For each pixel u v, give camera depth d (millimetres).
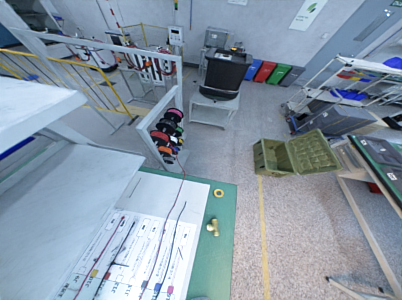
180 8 2765
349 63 1627
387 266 1029
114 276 471
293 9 2482
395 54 2813
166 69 2351
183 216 622
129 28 3293
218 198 709
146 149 1753
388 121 2846
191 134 2032
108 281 462
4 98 126
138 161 381
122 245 530
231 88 1558
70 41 765
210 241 580
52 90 143
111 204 301
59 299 425
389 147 1128
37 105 125
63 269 226
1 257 227
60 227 263
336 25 2573
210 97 1698
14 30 766
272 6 2496
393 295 998
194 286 485
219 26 2924
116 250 518
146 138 586
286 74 3400
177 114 862
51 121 134
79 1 2972
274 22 2698
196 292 476
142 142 1824
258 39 3013
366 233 1195
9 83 143
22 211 274
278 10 2530
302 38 2852
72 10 3160
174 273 493
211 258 543
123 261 499
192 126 2158
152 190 687
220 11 2694
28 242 244
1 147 106
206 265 527
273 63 3192
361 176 1179
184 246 548
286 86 3581
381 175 944
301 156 1518
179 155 1712
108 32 3117
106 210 291
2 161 319
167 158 1155
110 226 567
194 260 533
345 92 2190
